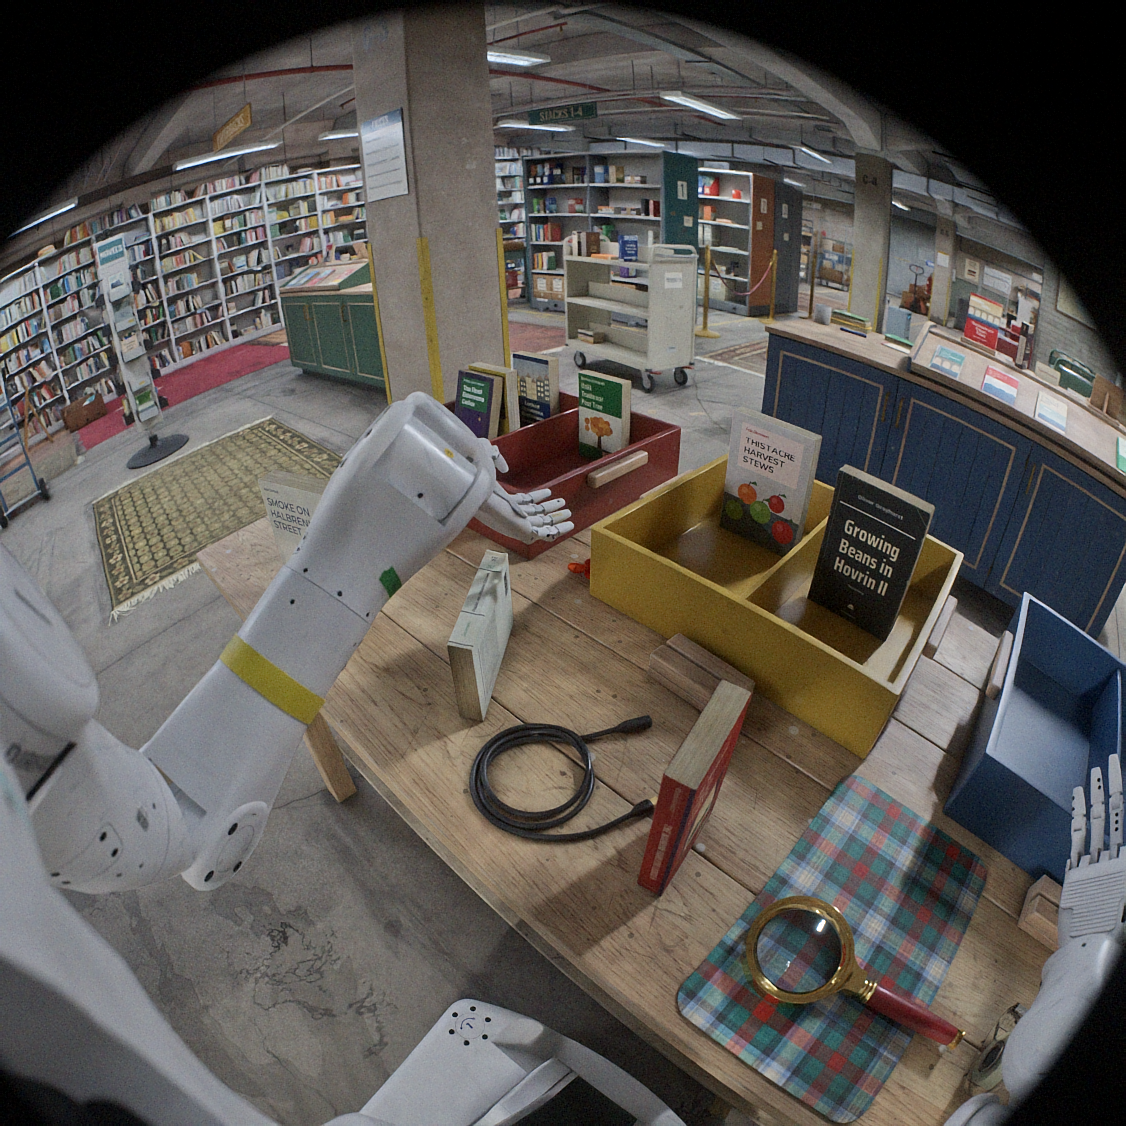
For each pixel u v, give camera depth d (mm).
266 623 379
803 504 810
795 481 798
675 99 3789
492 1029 759
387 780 646
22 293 4043
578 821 590
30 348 4495
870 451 2038
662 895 524
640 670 738
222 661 380
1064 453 1329
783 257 5869
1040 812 429
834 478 2246
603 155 4347
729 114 4090
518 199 8091
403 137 1500
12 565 165
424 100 1393
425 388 2297
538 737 663
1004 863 481
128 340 2975
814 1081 367
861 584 726
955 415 1649
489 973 1173
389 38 1170
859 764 609
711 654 701
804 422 2211
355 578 396
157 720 1747
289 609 380
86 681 178
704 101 3788
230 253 5897
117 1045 65
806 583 838
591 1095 629
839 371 1945
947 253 7490
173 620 2139
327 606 387
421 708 711
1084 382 2124
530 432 1079
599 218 4878
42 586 2493
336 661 405
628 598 793
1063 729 587
